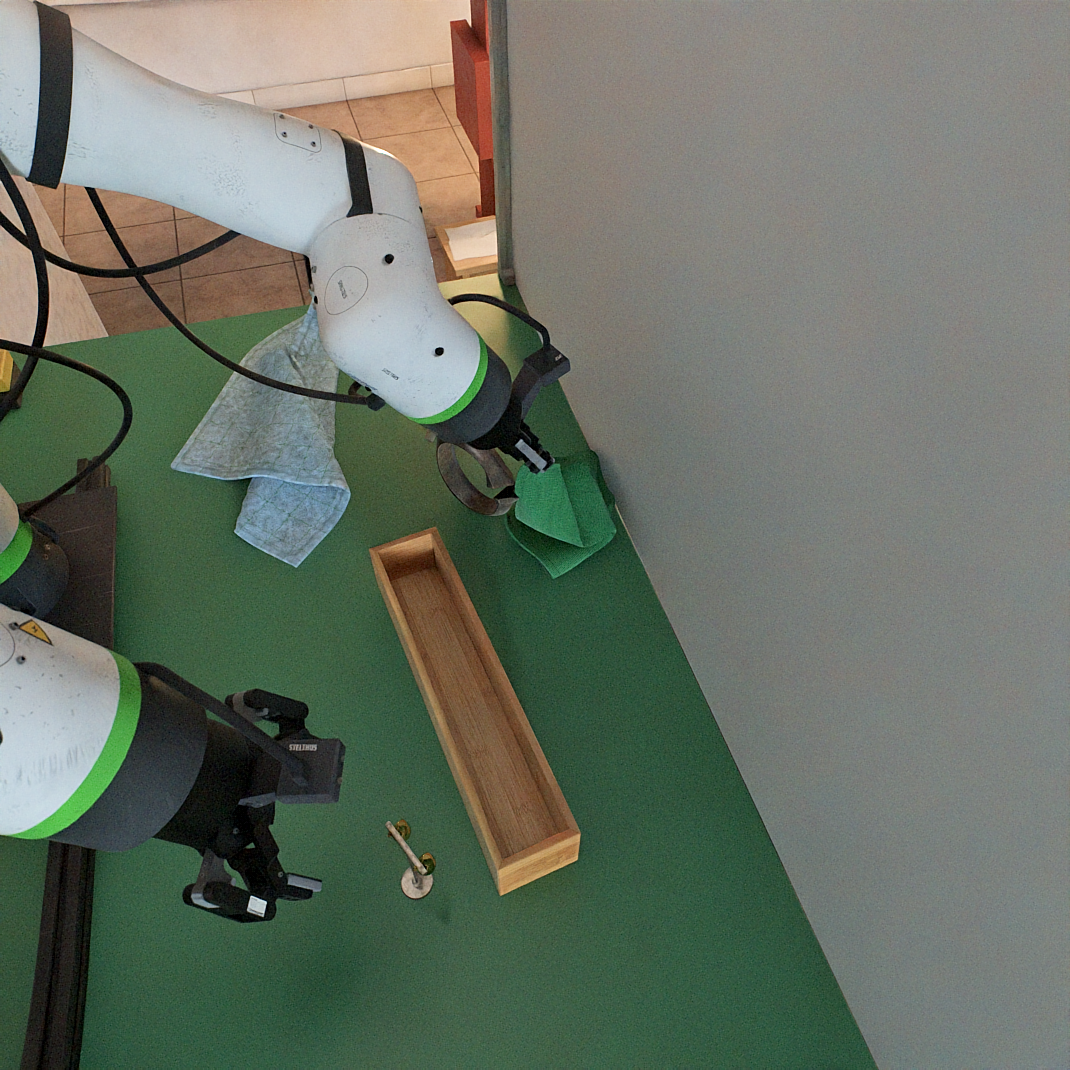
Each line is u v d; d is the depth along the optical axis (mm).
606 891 789
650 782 852
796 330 568
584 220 957
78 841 472
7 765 411
